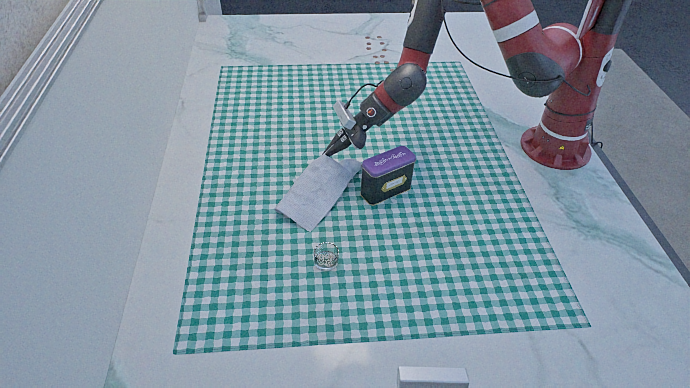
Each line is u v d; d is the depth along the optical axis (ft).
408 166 4.430
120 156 3.730
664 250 4.237
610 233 4.345
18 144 2.388
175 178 4.691
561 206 4.567
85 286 3.047
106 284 3.369
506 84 6.042
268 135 5.194
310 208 4.357
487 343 3.555
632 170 8.878
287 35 6.781
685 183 8.668
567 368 3.436
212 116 5.405
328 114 5.491
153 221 4.297
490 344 3.550
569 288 3.913
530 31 3.951
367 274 3.955
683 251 7.558
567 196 4.665
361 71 6.159
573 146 4.886
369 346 3.513
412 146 5.130
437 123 5.427
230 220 4.327
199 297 3.760
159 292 3.784
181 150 4.986
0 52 2.554
